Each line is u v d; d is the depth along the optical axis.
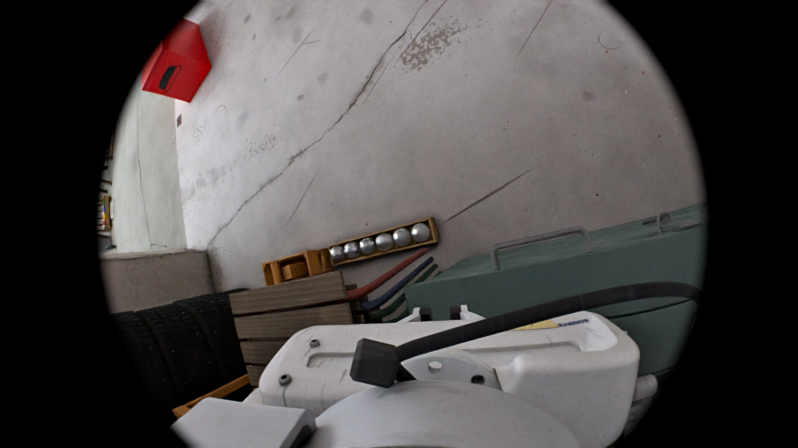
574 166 0.825
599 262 0.362
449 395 0.063
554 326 0.145
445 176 1.004
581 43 0.789
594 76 0.782
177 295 1.457
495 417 0.056
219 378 1.045
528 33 0.857
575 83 0.808
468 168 0.968
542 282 0.395
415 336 0.156
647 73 0.707
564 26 0.806
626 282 0.347
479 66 0.935
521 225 0.900
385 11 1.083
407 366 0.114
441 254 1.020
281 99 1.349
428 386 0.067
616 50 0.743
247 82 1.471
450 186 0.997
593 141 0.797
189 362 0.932
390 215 1.105
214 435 0.053
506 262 0.585
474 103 0.949
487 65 0.923
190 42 1.576
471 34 0.940
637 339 0.340
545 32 0.834
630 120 0.746
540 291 0.397
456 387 0.066
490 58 0.917
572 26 0.795
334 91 1.205
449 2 0.967
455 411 0.057
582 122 0.808
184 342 0.968
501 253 0.790
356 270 1.185
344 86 1.181
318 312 0.559
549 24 0.826
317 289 0.558
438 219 1.021
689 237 0.308
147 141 2.134
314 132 1.259
